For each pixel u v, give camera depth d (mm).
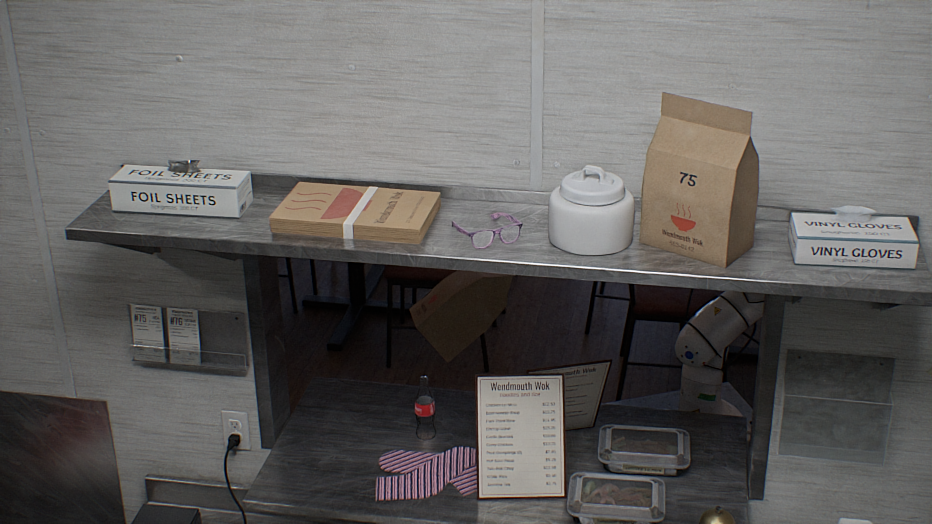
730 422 3297
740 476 3086
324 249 2611
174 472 3338
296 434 3259
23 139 2973
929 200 2647
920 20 2491
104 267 3093
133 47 2822
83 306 3156
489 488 3006
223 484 3291
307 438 3242
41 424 3343
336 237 2653
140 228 2698
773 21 2543
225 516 3298
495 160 2784
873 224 2551
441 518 2946
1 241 3114
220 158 2904
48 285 3143
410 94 2752
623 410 3351
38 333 3218
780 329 2835
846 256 2505
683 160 2498
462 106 2743
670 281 2502
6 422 3362
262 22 2741
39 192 3029
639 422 3300
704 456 3162
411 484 3058
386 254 2590
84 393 3276
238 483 3295
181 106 2864
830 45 2544
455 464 3121
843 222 2560
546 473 3010
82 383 3263
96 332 3184
